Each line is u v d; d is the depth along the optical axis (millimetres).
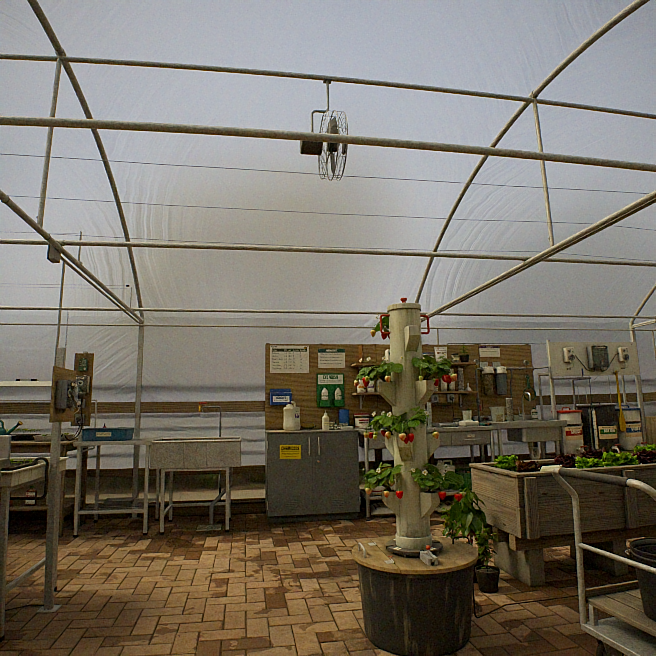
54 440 2632
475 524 2903
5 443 2125
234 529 4313
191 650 2078
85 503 4641
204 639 2185
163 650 2075
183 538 4006
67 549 3648
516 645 2055
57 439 2636
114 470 4817
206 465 4279
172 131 1712
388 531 4154
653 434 5701
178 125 1706
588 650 1974
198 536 4075
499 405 5553
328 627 2307
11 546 3698
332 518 4637
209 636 2217
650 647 1617
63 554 3514
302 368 5252
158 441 4247
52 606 2498
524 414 5419
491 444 4899
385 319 2528
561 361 5450
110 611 2492
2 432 4140
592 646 2004
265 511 5026
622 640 1685
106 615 2440
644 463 3057
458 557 2146
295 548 3694
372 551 2280
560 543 2793
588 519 2779
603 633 1751
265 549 3672
